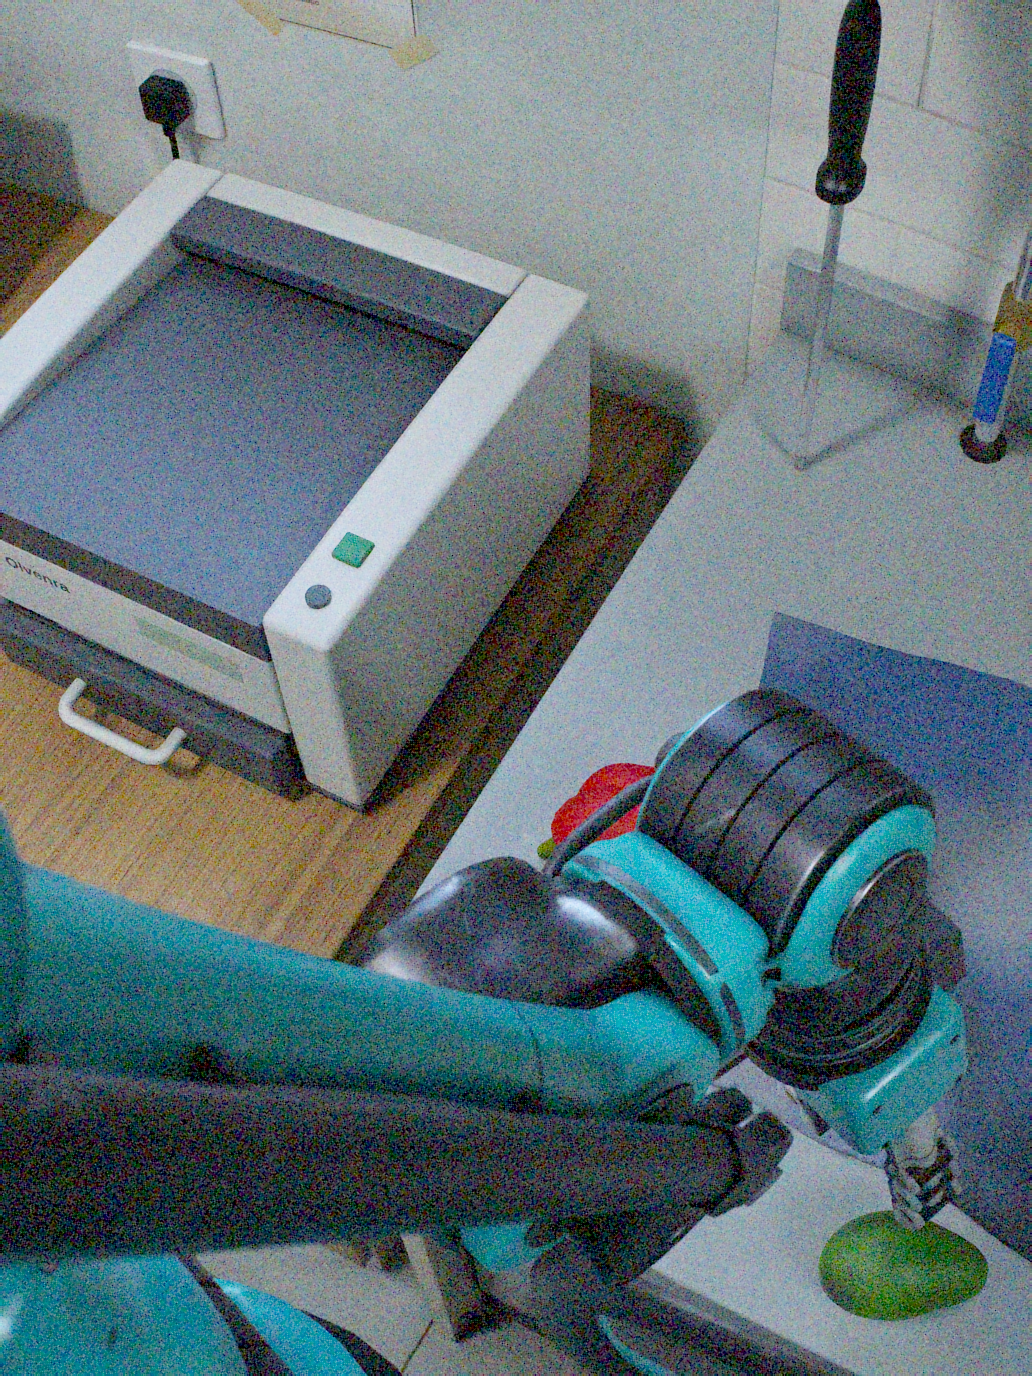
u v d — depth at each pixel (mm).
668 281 1214
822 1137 897
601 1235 406
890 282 1095
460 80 1144
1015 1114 895
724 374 1269
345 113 1235
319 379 1137
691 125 1070
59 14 1291
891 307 1088
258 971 243
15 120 1453
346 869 1175
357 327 1166
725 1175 314
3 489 1091
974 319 1071
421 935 414
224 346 1159
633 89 1069
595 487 1311
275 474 1088
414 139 1223
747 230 1127
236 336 1164
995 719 1005
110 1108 122
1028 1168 881
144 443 1107
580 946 416
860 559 1071
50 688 1262
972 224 1011
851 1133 538
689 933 418
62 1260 121
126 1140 122
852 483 1099
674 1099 415
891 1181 626
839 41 782
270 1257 1801
